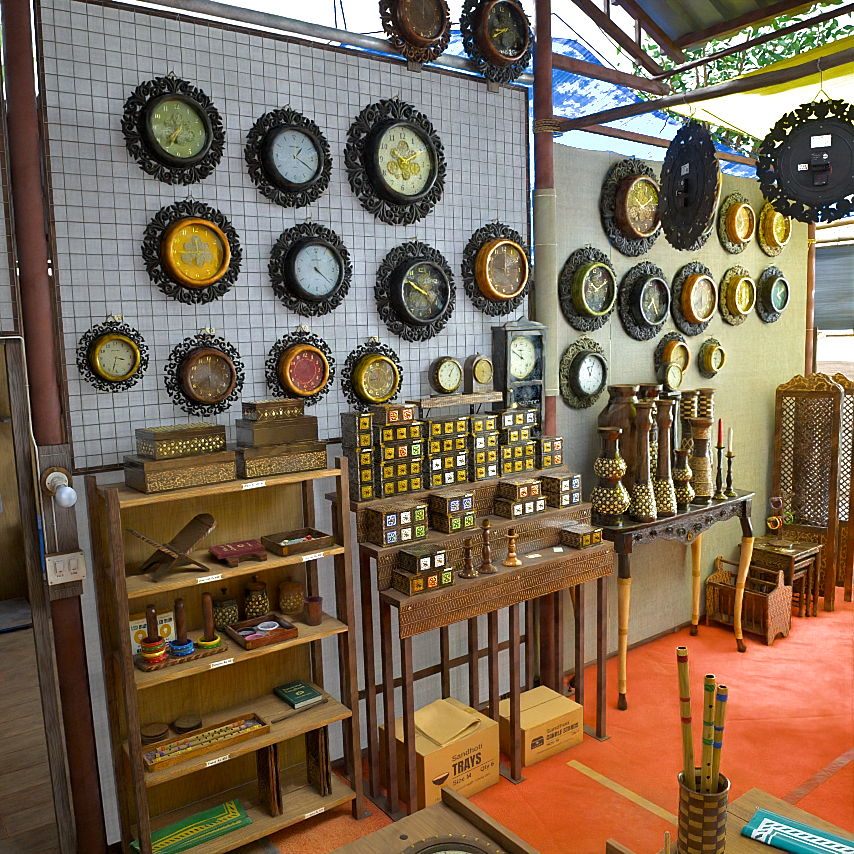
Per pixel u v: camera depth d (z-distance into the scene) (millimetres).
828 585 4753
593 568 3227
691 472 3801
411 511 2821
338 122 2932
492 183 3406
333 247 2854
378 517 2775
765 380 4832
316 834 2786
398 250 3080
